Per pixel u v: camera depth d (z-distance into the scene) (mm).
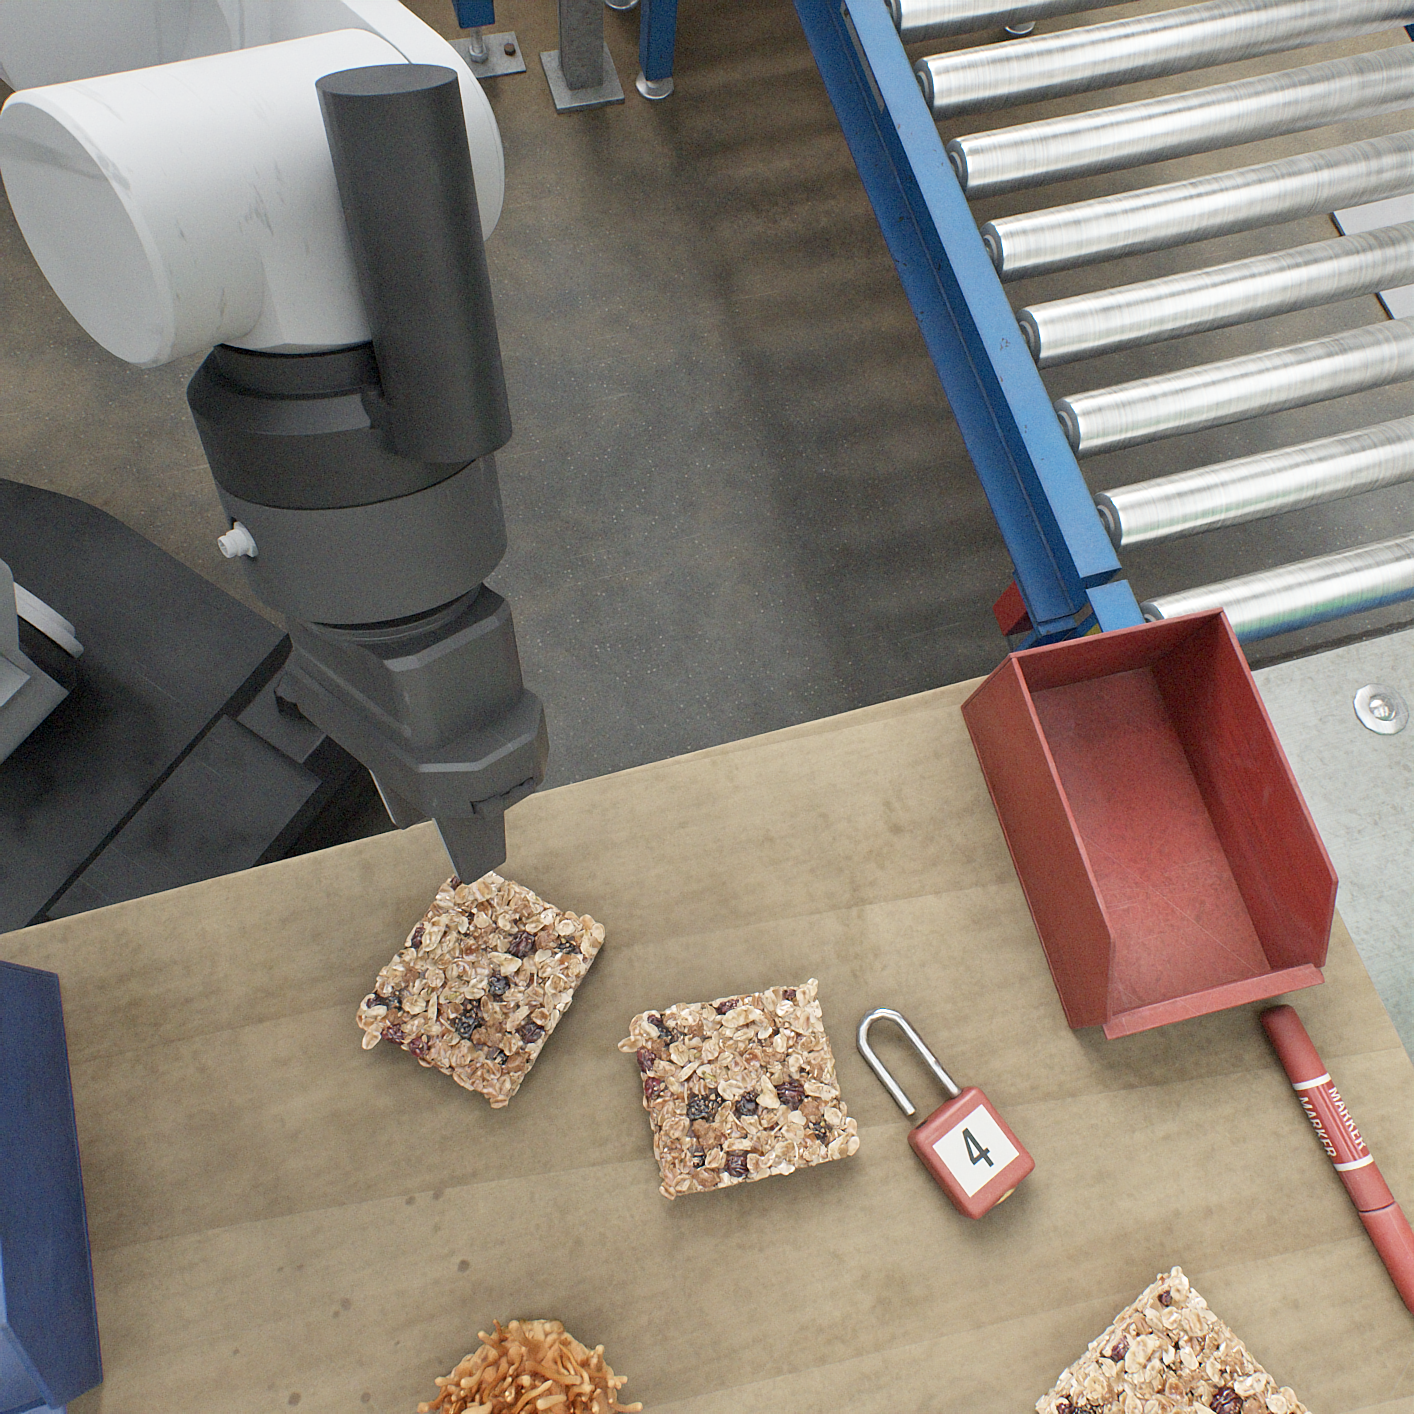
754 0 1831
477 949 559
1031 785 571
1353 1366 555
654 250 1678
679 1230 547
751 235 1699
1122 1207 567
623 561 1524
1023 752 572
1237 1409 527
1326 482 923
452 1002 554
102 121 287
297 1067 555
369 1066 558
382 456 354
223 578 1472
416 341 322
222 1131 544
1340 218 1780
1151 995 595
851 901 601
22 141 300
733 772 617
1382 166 1020
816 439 1605
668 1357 531
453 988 552
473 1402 485
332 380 348
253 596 1468
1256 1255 565
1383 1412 550
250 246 308
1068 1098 580
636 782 611
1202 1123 582
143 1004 559
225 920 573
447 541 382
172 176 292
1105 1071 586
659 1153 542
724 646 1499
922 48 1830
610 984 578
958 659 1521
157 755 1226
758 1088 552
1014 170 999
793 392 1625
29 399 1525
